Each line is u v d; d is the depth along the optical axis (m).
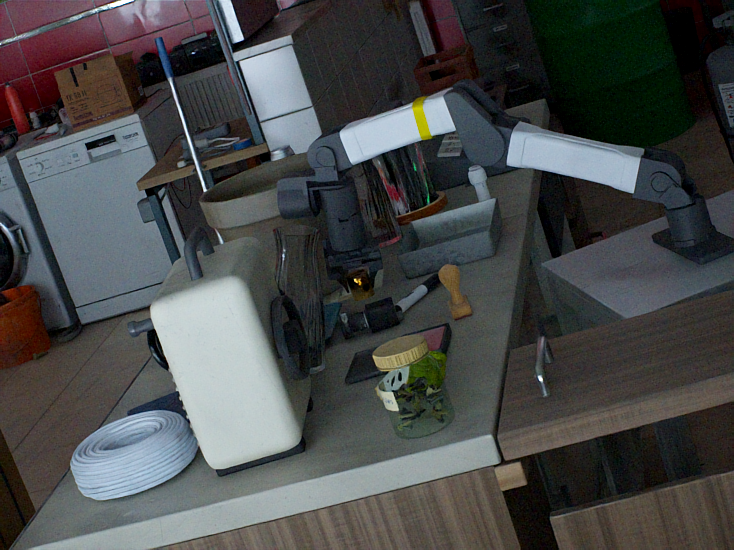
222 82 9.086
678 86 7.291
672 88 7.254
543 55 7.344
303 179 2.579
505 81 8.594
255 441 2.073
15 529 3.890
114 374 6.524
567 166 2.459
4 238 7.361
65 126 7.589
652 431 4.274
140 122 7.148
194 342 2.041
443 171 3.254
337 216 2.583
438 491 1.988
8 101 8.143
